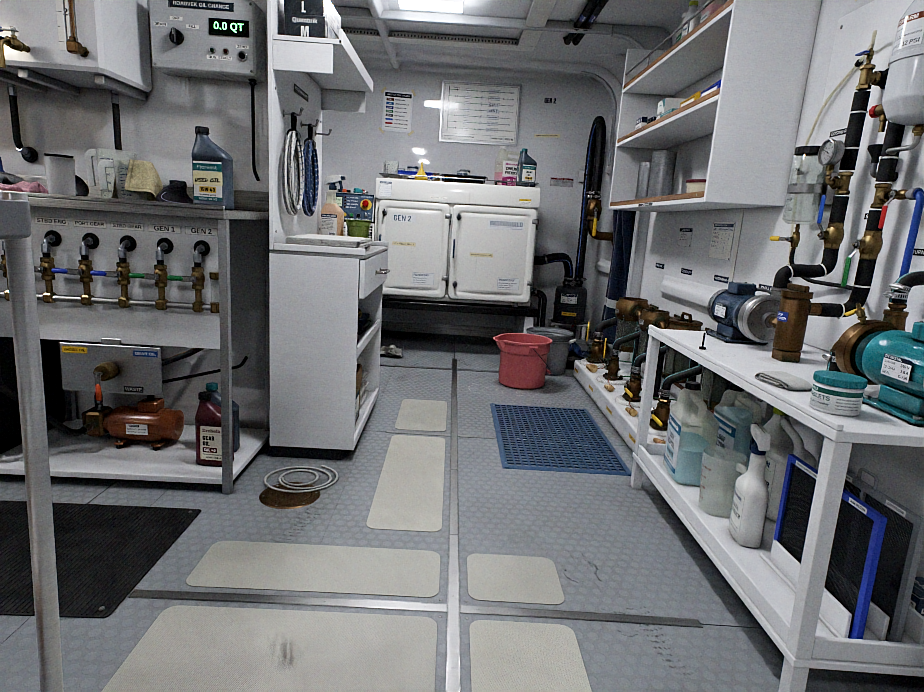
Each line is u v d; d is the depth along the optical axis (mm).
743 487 1494
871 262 1514
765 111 1990
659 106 2855
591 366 3290
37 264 1792
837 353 1285
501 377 3301
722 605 1457
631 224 3641
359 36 3606
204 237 1776
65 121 2092
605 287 4326
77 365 1845
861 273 1527
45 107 2083
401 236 3795
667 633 1342
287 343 2064
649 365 1991
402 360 3729
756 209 2238
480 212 3773
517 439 2466
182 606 1331
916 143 1357
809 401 1201
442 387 3181
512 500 1930
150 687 1109
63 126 2095
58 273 1797
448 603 1391
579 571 1557
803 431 1869
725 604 1462
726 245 2455
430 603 1387
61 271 1718
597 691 1162
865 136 1655
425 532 1700
